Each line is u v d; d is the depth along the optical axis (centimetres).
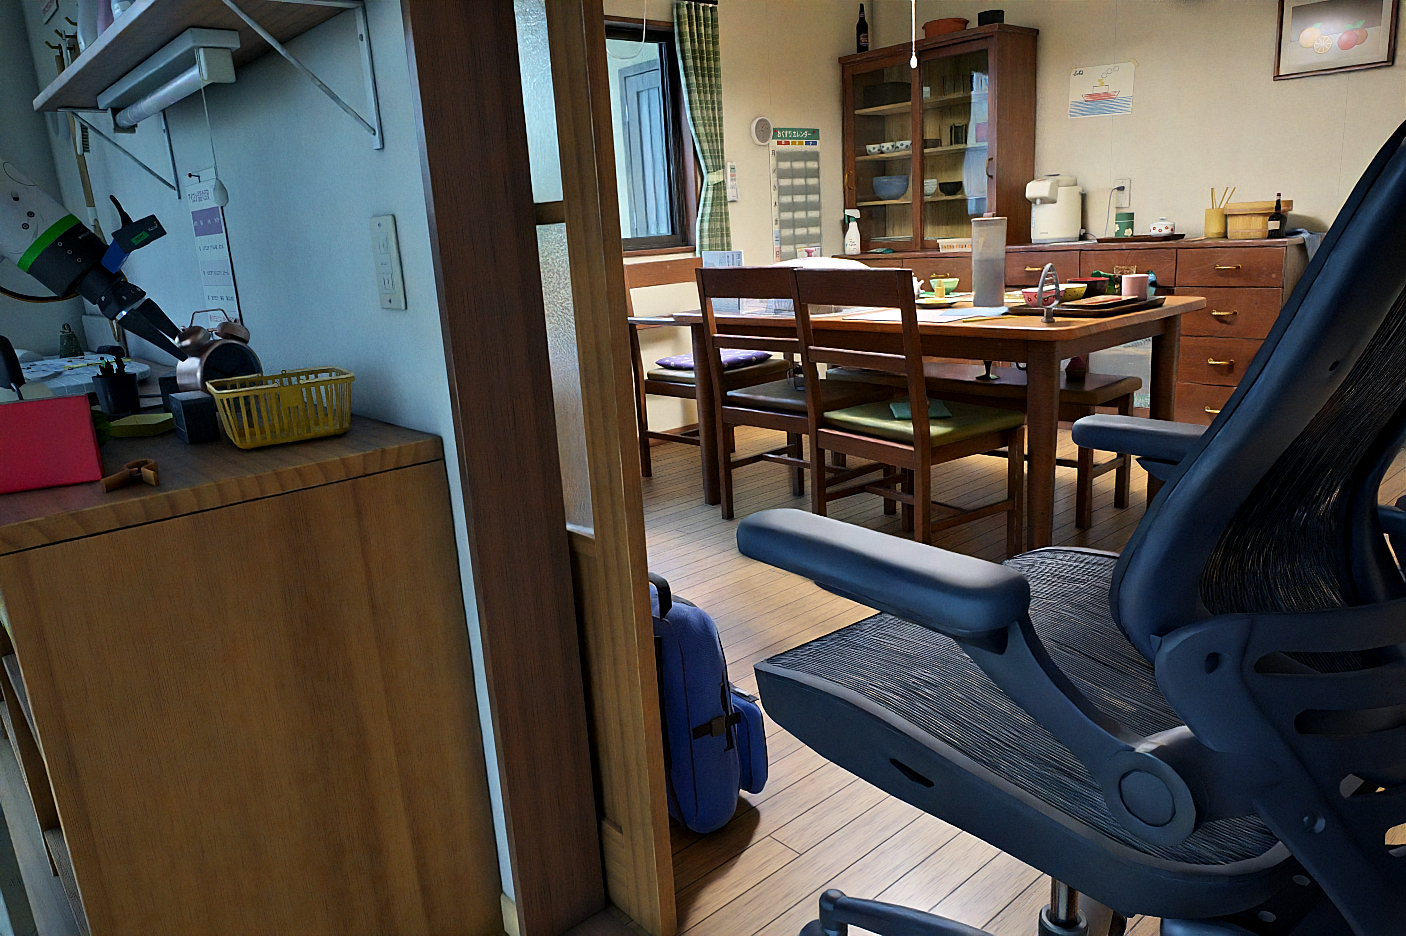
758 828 163.3
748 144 466.5
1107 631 97.5
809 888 147.8
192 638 108.0
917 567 69.6
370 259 130.2
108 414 160.2
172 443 131.2
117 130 169.0
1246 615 61.5
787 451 351.6
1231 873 63.3
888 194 502.8
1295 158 378.9
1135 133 422.9
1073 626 98.5
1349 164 365.8
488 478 122.0
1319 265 51.3
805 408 301.5
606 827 142.6
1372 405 68.2
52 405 107.6
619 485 121.1
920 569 69.2
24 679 97.8
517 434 123.9
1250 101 386.5
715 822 159.1
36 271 132.9
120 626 103.0
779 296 289.0
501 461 122.9
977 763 75.7
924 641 97.2
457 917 137.0
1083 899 117.4
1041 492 250.1
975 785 74.3
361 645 121.4
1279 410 55.0
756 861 154.8
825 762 181.9
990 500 338.1
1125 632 66.6
